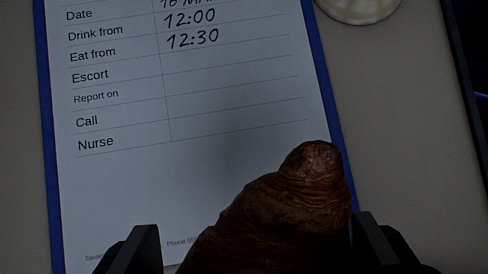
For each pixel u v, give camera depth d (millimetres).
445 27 391
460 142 368
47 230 347
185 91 370
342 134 368
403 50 386
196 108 367
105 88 370
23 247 344
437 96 377
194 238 343
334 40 387
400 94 377
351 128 369
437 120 372
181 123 364
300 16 387
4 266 341
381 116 372
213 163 356
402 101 375
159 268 154
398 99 375
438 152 365
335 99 375
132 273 125
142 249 136
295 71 375
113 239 342
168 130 362
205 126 363
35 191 354
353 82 378
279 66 376
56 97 367
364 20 386
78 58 375
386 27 391
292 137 362
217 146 360
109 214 346
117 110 366
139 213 347
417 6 396
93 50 377
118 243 149
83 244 341
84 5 387
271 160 358
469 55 575
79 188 351
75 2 387
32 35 384
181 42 380
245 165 356
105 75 372
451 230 351
